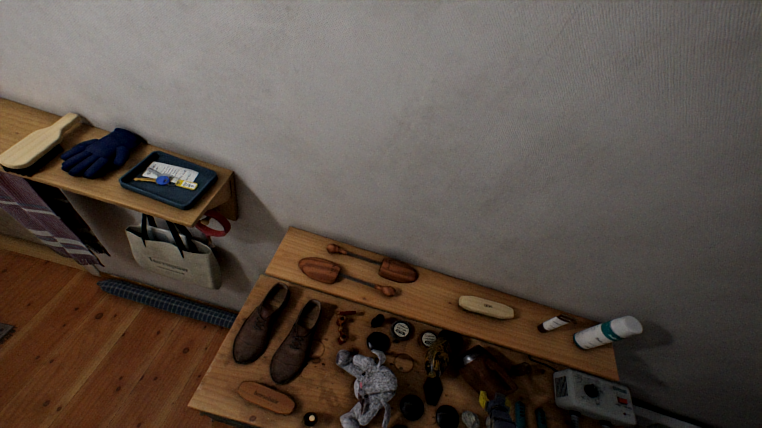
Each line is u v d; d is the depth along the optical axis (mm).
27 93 841
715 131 550
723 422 1525
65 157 768
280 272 957
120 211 1235
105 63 713
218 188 857
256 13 560
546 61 520
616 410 1235
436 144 688
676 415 1600
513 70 541
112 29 646
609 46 487
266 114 724
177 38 629
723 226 693
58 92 814
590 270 899
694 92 511
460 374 1286
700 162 596
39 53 733
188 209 804
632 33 470
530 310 1067
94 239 1210
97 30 655
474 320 1004
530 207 768
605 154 622
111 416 1561
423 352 1303
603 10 456
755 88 493
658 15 450
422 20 513
